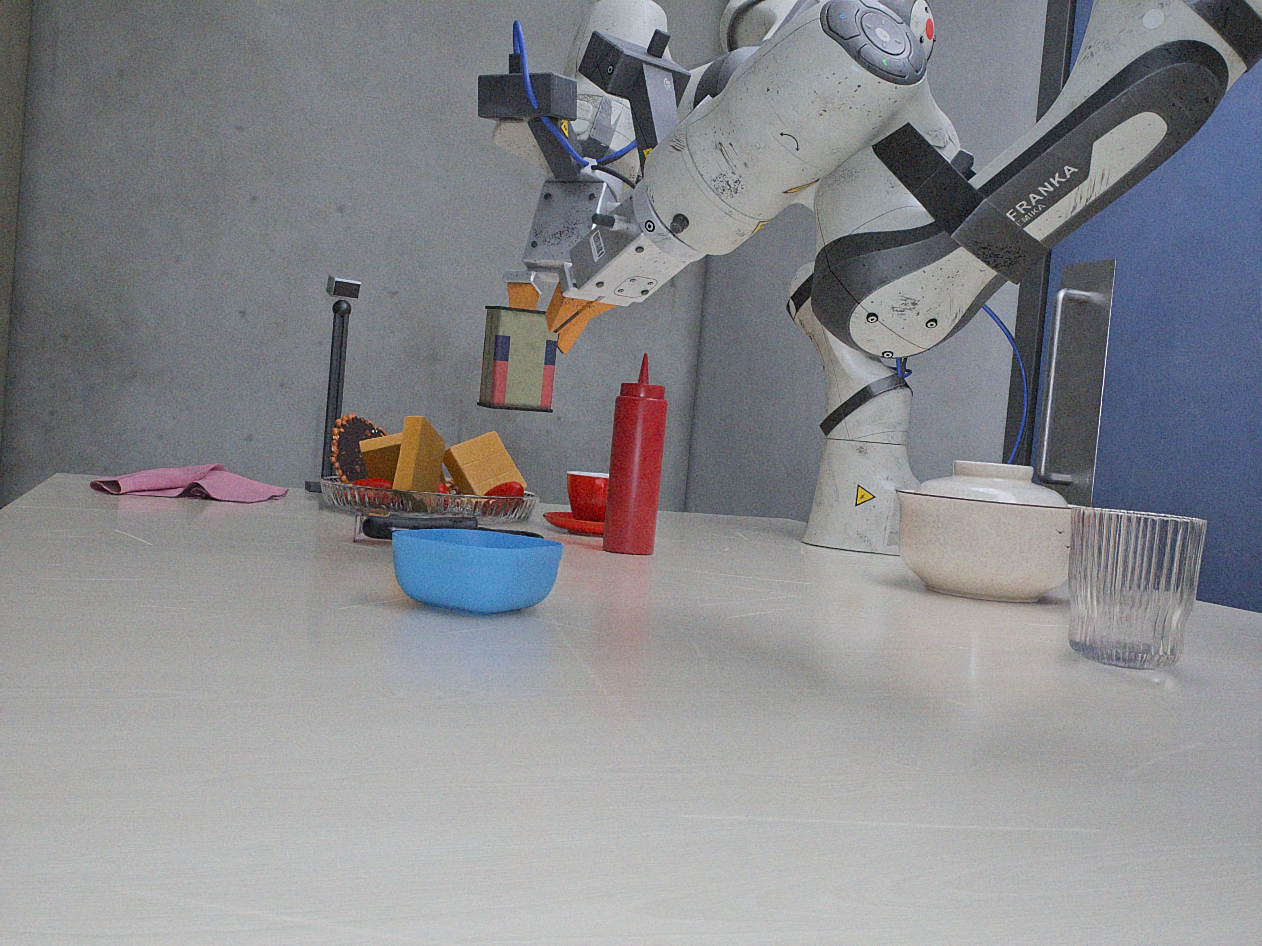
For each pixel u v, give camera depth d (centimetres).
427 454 138.7
